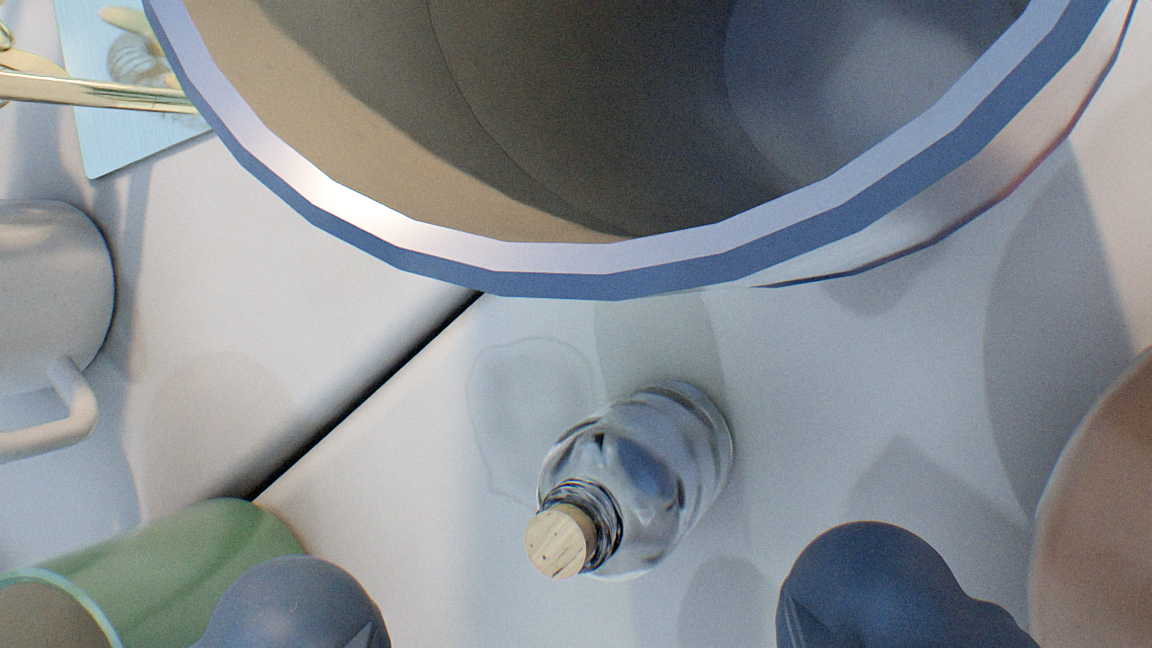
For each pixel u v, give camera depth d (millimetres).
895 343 306
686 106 272
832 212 68
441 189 104
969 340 298
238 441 389
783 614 169
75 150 441
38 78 373
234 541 349
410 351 383
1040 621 210
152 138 422
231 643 159
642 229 144
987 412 293
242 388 391
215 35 95
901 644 152
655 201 174
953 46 303
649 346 334
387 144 108
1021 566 284
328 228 84
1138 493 193
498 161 137
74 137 442
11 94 362
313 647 158
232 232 403
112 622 288
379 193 88
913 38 308
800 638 156
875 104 309
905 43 309
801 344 316
